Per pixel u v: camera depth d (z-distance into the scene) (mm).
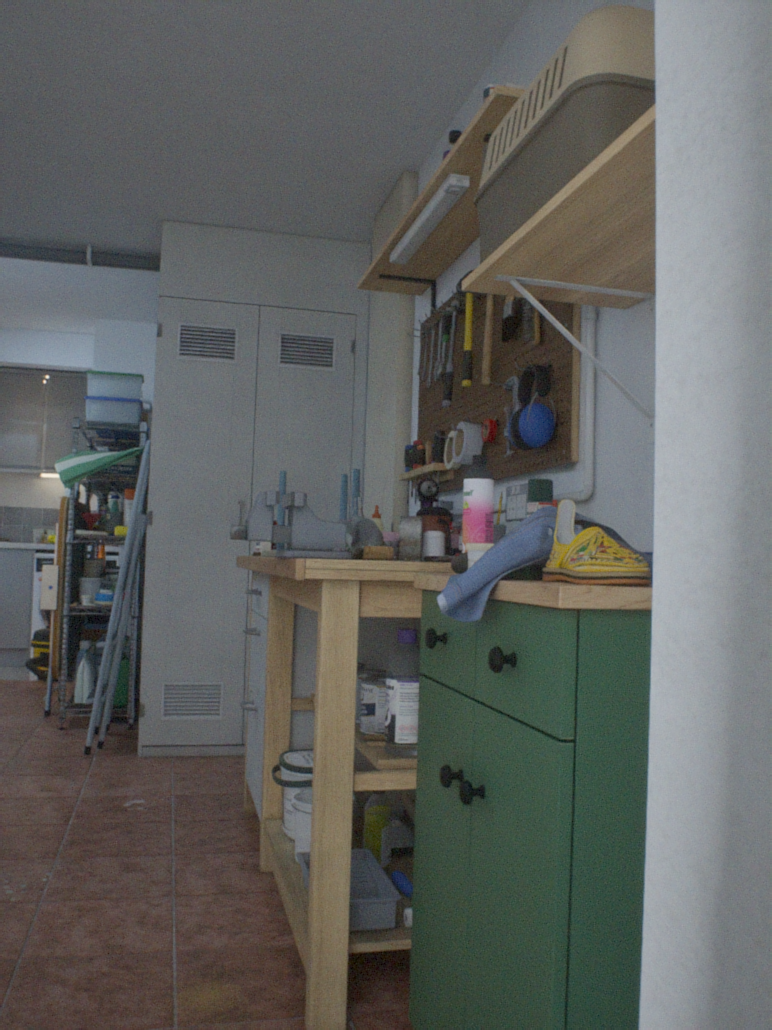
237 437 3885
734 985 332
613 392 1745
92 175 3400
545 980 988
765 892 318
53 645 4381
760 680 328
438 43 2456
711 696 358
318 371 3987
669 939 377
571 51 1221
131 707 4322
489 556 1167
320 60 2561
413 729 1707
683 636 380
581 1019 976
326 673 1612
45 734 4115
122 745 3956
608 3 1819
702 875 357
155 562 3775
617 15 1182
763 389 334
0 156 3237
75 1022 1585
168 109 2872
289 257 3978
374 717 1899
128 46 2502
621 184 1139
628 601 999
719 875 346
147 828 2771
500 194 1462
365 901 1682
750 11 347
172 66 2608
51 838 2626
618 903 993
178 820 2871
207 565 3828
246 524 1712
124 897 2199
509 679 1141
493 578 1173
